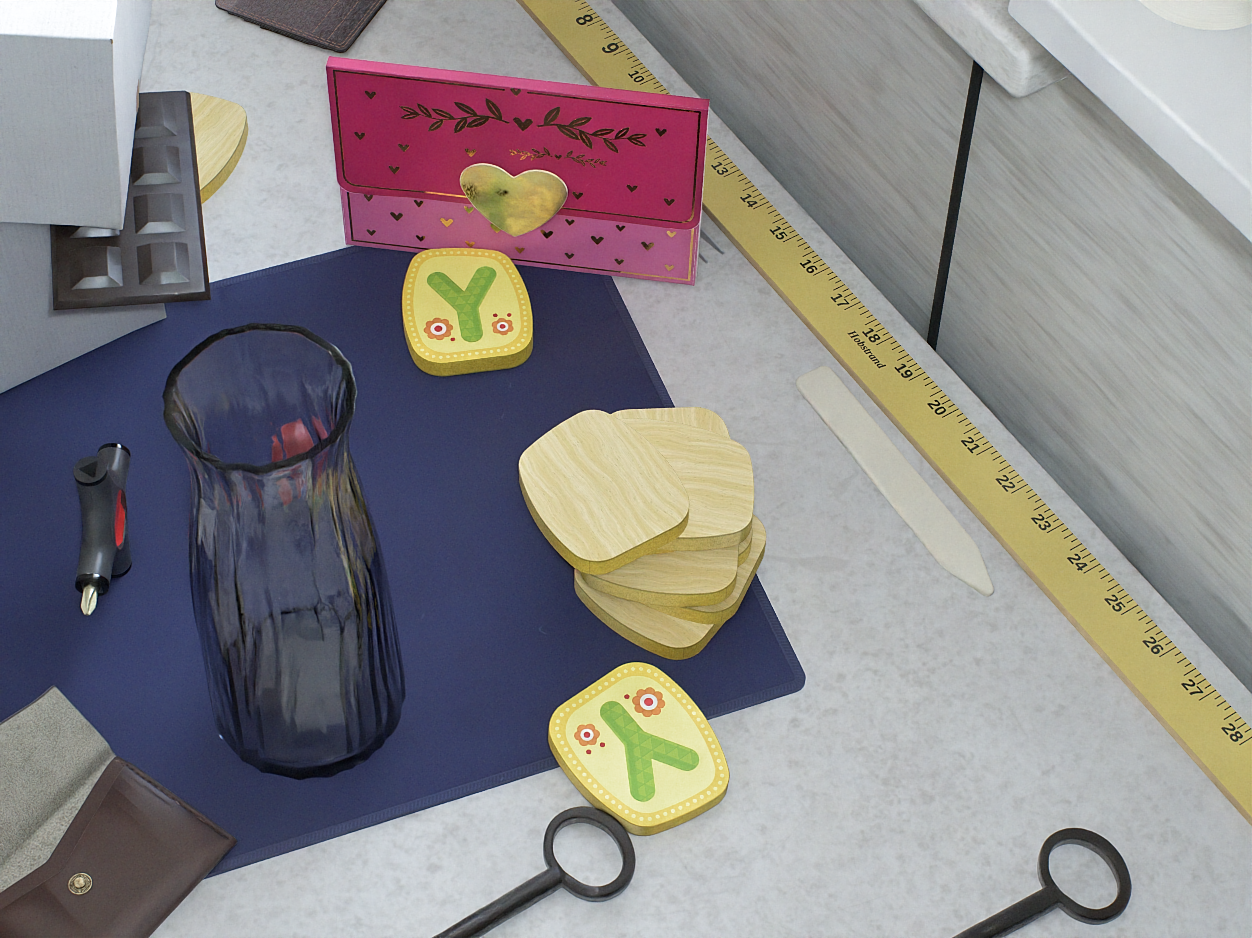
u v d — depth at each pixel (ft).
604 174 3.491
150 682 3.213
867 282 3.691
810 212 3.920
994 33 2.910
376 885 3.050
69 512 3.379
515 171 3.511
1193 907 3.059
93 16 2.985
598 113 3.394
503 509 3.400
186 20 4.010
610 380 3.548
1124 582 3.362
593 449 3.193
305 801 3.109
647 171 3.474
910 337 3.626
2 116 3.049
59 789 3.072
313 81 3.929
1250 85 2.381
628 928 3.022
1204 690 3.237
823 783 3.155
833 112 3.703
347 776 3.133
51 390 3.511
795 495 3.440
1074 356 3.403
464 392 3.527
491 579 3.327
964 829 3.119
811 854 3.092
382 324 3.603
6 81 3.005
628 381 3.547
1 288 3.351
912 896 3.059
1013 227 3.392
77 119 3.058
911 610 3.325
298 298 3.630
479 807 3.122
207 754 3.148
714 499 3.186
